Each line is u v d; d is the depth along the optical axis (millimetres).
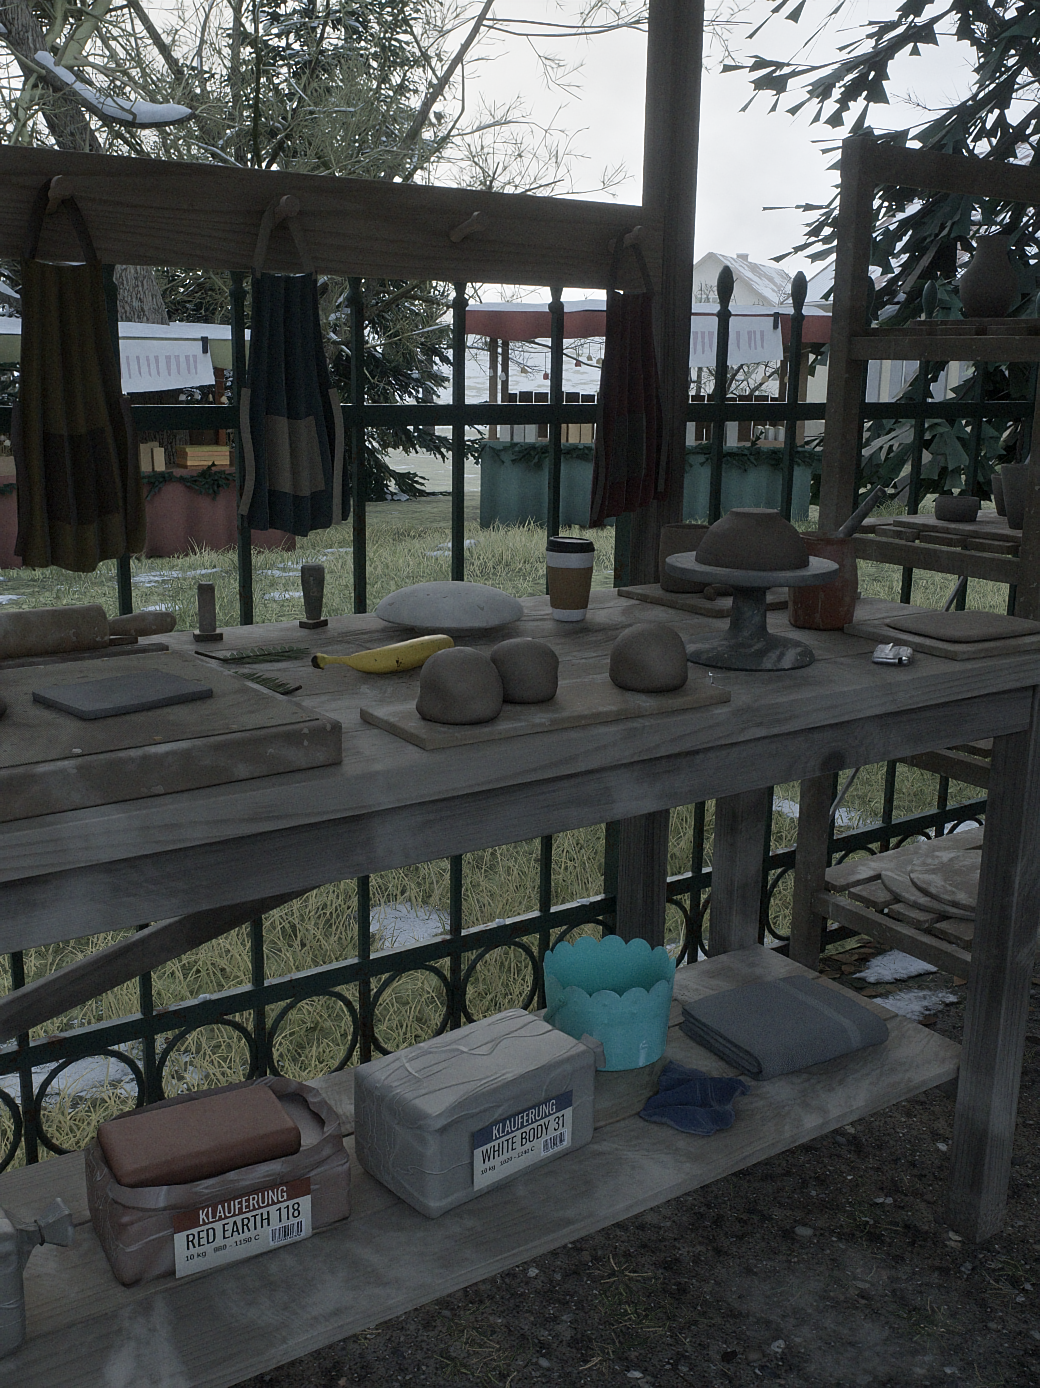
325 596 6926
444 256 1814
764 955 2248
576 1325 1740
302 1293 1417
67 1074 2312
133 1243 1398
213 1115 1515
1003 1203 1929
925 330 2127
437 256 1808
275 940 2745
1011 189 2395
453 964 2274
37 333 1501
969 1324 1752
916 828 2902
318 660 1506
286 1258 1472
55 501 1553
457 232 1799
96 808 1042
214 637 1658
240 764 1108
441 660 1245
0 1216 1318
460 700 1234
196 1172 1440
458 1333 1722
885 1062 1908
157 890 1103
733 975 2173
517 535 8993
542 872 2349
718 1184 2045
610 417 1967
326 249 1718
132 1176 1408
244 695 1231
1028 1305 1789
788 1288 1816
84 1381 1289
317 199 1698
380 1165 1582
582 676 1504
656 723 1319
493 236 1850
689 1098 1781
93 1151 1465
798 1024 1910
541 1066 1616
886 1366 1676
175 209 1602
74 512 1563
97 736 1091
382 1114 1563
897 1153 2132
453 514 2104
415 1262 1469
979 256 2133
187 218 1612
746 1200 2007
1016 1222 1964
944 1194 2028
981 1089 1873
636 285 2002
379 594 6878
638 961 2004
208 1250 1434
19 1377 1293
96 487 1580
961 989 2699
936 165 2277
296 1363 1665
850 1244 1909
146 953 1712
